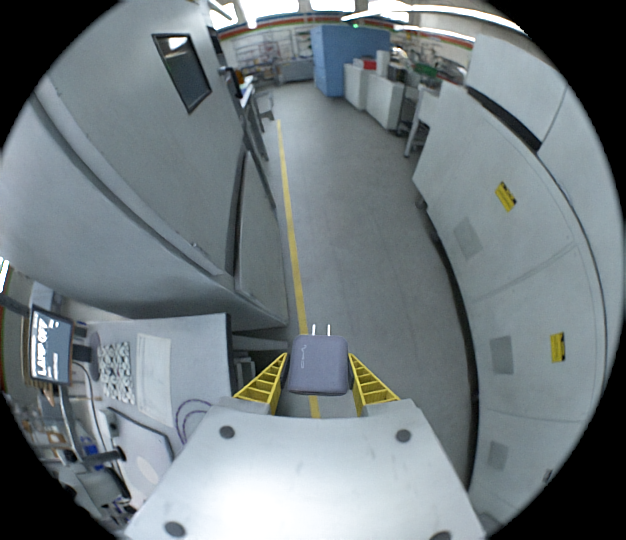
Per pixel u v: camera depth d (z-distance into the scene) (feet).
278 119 7.949
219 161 1.285
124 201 0.486
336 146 6.243
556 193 0.579
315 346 0.428
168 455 0.678
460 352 3.118
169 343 1.082
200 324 1.118
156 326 1.146
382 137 6.359
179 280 1.131
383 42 4.434
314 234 4.746
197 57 0.670
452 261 3.333
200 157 0.981
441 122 2.421
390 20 8.046
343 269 4.292
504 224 1.710
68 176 0.222
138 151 0.456
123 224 0.544
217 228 1.197
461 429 2.293
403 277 4.030
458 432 2.282
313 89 10.205
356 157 5.854
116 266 0.800
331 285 4.181
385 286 4.010
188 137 0.817
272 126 7.625
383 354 3.456
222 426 0.165
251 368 1.509
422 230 4.437
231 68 1.105
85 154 0.233
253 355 3.768
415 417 0.168
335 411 3.117
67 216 0.341
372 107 6.551
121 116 0.305
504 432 1.055
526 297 1.375
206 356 1.030
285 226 4.952
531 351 1.128
